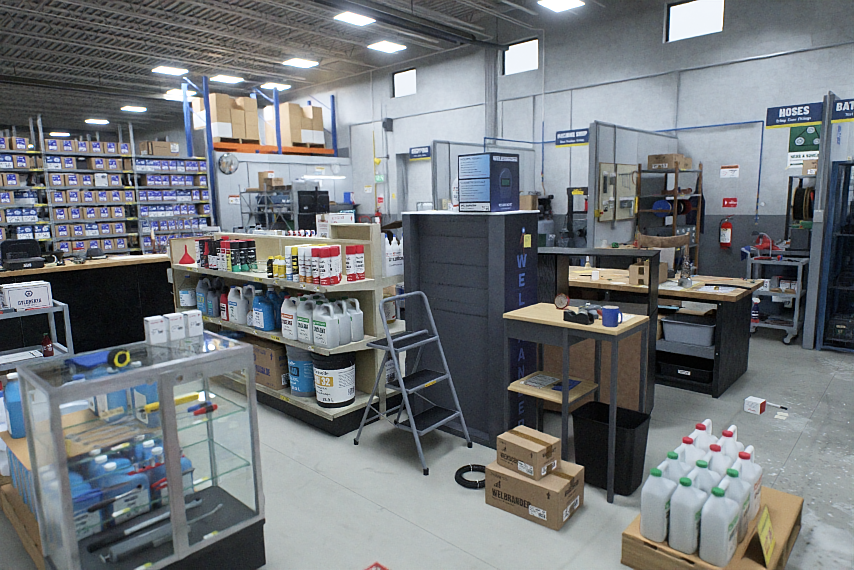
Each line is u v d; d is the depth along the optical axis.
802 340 5.675
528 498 2.624
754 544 2.197
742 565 2.076
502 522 2.630
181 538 2.050
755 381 4.489
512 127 10.574
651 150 7.835
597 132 6.575
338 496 2.895
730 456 2.533
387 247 3.827
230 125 11.991
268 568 2.339
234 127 12.068
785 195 7.697
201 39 11.973
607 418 3.082
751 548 2.173
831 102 4.991
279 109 13.266
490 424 3.383
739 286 4.239
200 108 12.220
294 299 3.764
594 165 6.600
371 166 13.433
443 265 3.597
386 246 3.827
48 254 5.780
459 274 3.513
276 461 3.301
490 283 3.245
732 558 2.117
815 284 5.248
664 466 2.264
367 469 3.177
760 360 5.041
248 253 4.329
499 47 10.161
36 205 7.391
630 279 4.544
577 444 2.960
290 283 3.691
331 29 11.742
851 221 5.300
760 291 5.582
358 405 3.721
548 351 3.845
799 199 7.101
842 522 2.567
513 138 10.590
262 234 4.783
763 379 4.532
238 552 2.261
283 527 2.631
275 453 3.406
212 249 4.505
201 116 12.213
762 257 5.583
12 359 3.818
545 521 2.580
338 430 3.611
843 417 3.743
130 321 6.032
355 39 12.243
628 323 2.765
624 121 9.096
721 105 8.097
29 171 7.655
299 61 11.284
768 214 7.866
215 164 11.301
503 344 3.237
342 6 7.756
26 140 7.248
